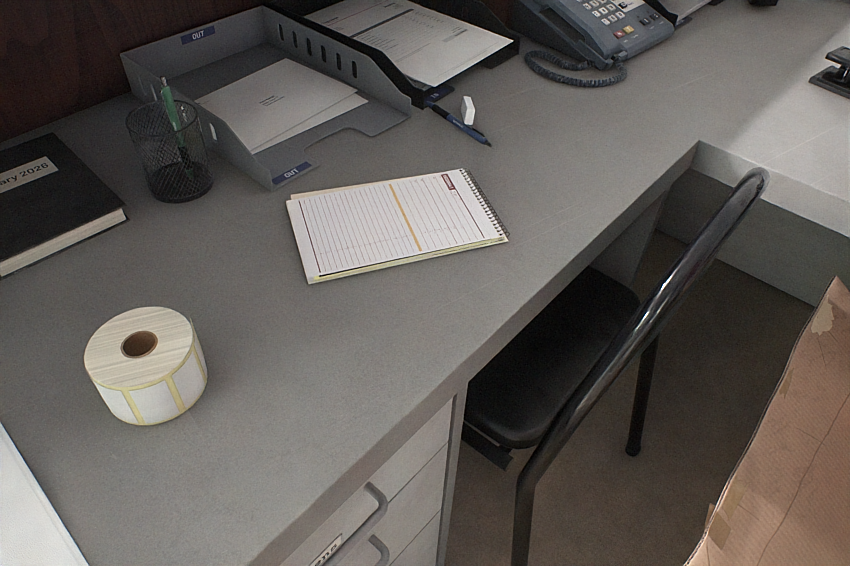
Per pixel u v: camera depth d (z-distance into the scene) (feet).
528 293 2.257
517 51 3.558
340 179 2.702
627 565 3.973
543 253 2.407
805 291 5.580
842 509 2.627
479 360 2.150
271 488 1.716
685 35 3.804
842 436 2.782
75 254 2.336
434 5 3.940
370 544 2.450
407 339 2.094
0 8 2.579
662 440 4.608
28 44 2.723
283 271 2.302
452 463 2.760
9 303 2.159
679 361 5.124
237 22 3.373
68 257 2.324
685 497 4.302
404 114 3.061
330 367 2.005
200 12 3.255
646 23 3.640
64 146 2.683
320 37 3.220
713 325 5.407
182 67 3.269
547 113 3.127
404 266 2.337
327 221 2.462
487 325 2.146
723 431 4.674
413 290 2.252
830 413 2.795
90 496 1.686
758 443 2.515
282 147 2.836
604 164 2.832
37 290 2.205
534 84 3.330
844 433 2.796
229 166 2.747
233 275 2.281
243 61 3.398
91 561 1.569
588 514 4.200
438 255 2.373
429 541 3.137
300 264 2.330
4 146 2.809
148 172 2.475
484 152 2.874
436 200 2.565
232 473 1.744
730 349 5.226
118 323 1.855
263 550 1.605
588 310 3.374
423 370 2.007
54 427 1.829
